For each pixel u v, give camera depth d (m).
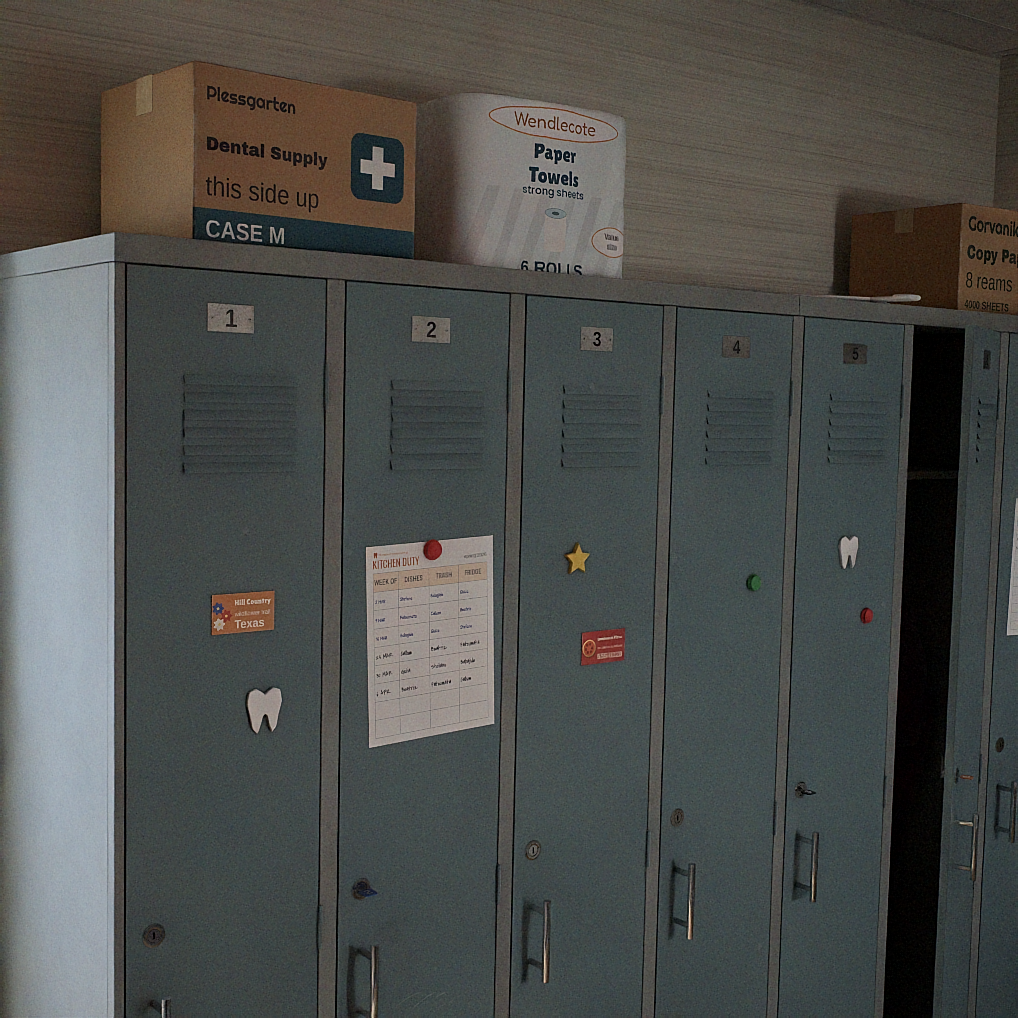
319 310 1.861
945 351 2.904
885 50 3.220
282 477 1.846
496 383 2.046
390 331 1.930
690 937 2.320
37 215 2.085
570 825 2.199
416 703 2.003
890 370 2.591
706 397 2.308
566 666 2.169
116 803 1.741
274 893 1.887
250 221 1.904
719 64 2.906
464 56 2.523
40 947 1.965
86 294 1.760
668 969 2.356
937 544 2.933
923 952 2.991
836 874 2.607
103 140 2.043
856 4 3.045
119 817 1.745
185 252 1.741
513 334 2.058
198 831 1.812
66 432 1.828
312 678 1.897
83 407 1.779
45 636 1.912
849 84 3.155
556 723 2.165
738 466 2.366
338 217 1.994
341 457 1.898
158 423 1.737
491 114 2.196
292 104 1.933
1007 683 2.898
